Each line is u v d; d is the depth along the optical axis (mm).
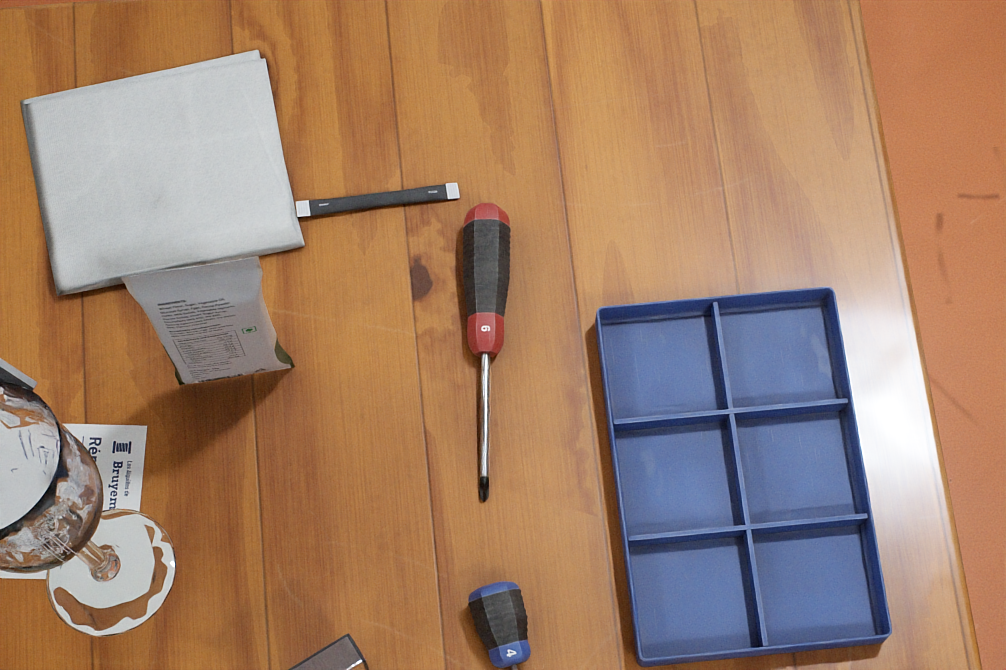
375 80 1260
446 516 1162
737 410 1170
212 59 1258
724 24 1281
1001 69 2141
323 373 1191
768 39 1278
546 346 1201
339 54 1266
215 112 1244
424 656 1134
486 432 1172
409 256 1219
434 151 1244
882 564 1159
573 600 1147
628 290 1215
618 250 1224
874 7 2163
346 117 1251
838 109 1262
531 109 1256
